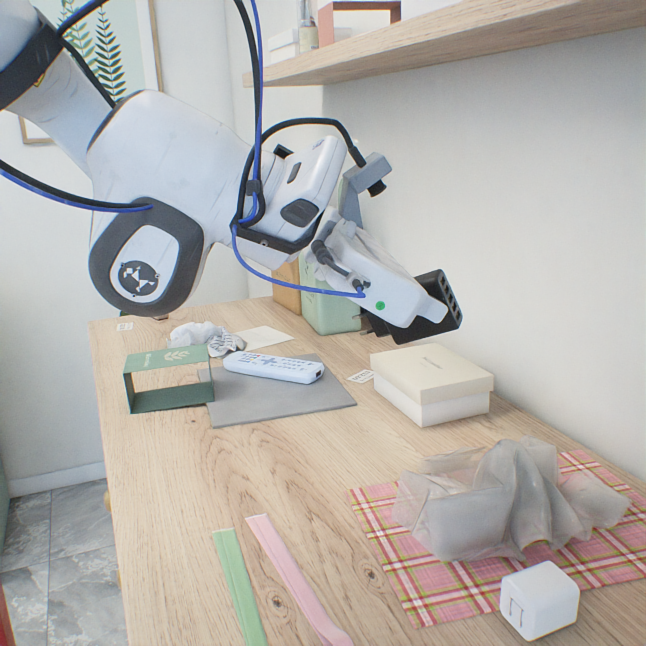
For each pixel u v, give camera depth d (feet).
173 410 3.477
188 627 1.962
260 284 8.065
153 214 1.695
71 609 6.283
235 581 2.142
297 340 4.491
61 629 6.036
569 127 2.764
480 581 2.081
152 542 2.375
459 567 2.151
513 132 3.112
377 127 4.444
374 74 4.212
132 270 1.750
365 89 4.529
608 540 2.247
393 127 4.229
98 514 7.822
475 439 3.005
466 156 3.507
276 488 2.685
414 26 2.535
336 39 4.279
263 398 3.532
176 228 1.712
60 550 7.182
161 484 2.759
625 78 2.456
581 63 2.649
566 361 3.002
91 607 6.296
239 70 7.505
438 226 3.887
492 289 3.465
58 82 1.823
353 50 3.074
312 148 1.728
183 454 3.003
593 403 2.877
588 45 2.600
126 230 1.703
